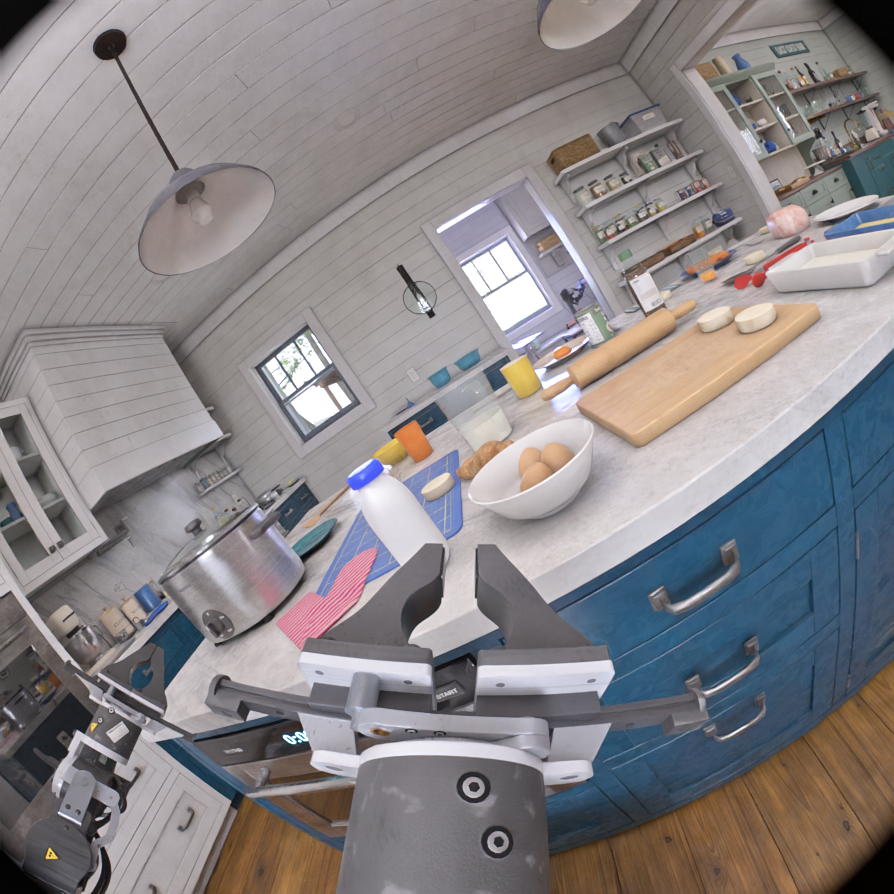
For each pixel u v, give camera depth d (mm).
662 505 331
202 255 907
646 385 530
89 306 1787
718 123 2054
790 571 381
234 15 788
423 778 75
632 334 741
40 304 1399
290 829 1070
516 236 4780
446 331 3233
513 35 1663
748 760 507
